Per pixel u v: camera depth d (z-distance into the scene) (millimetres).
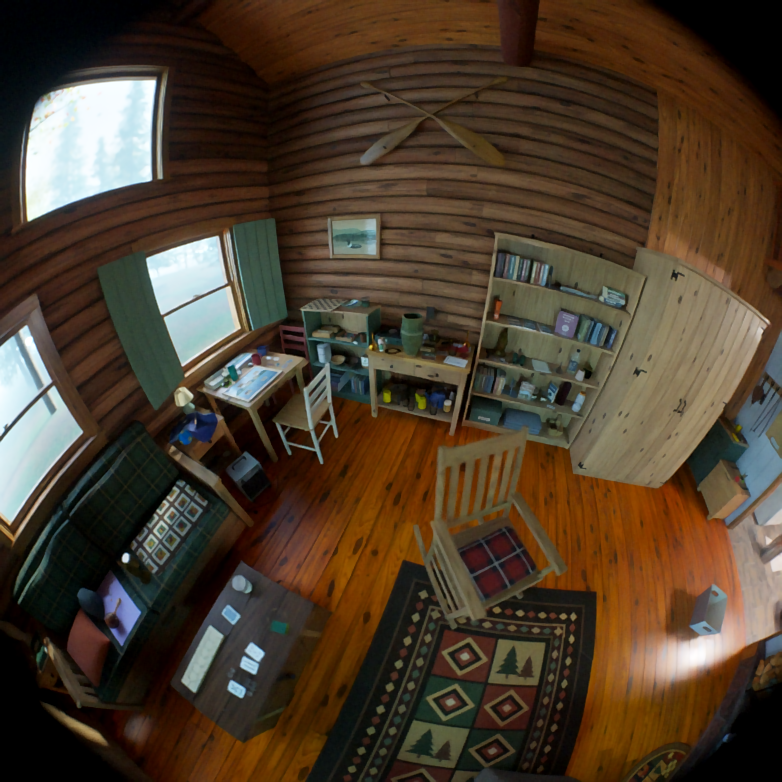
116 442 1132
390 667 1035
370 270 2311
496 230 1759
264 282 2274
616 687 644
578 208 1406
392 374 2978
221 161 1309
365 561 1615
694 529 1437
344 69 1025
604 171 1121
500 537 1278
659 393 1423
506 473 1287
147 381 1305
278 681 686
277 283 2398
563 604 1270
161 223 1126
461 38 646
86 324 835
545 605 1290
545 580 1446
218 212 1574
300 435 2541
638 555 1433
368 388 3013
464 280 2116
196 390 1956
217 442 2154
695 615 762
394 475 2218
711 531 1339
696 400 1288
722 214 714
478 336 2400
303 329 2612
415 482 2166
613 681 693
